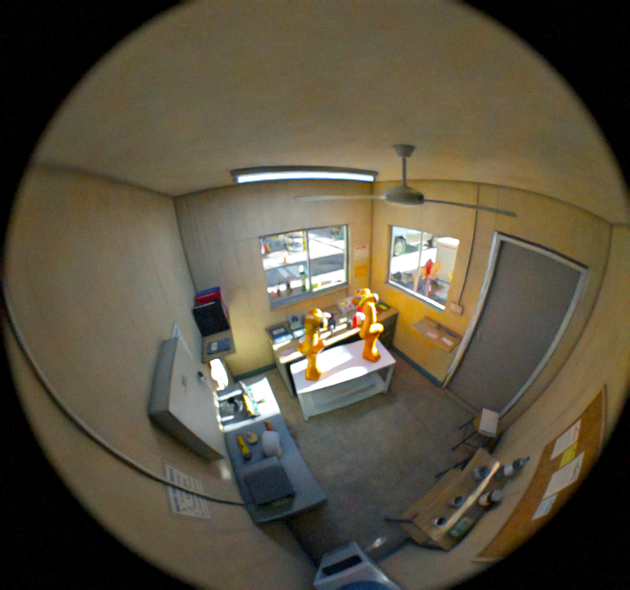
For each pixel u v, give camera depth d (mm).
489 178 894
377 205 2375
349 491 1149
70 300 179
